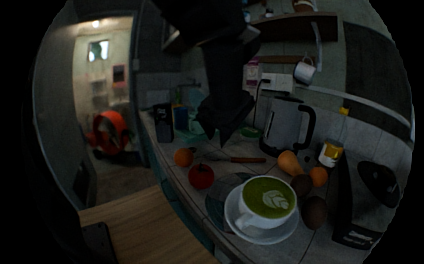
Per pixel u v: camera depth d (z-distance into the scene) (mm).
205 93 734
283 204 161
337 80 321
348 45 223
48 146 239
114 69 1731
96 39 1204
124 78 1941
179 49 1152
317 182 240
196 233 355
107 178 1074
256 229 168
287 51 463
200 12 85
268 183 213
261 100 645
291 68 476
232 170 353
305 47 388
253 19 534
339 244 81
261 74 604
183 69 1332
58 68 307
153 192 230
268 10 325
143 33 934
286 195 179
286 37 413
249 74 606
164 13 88
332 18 153
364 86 224
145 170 1377
